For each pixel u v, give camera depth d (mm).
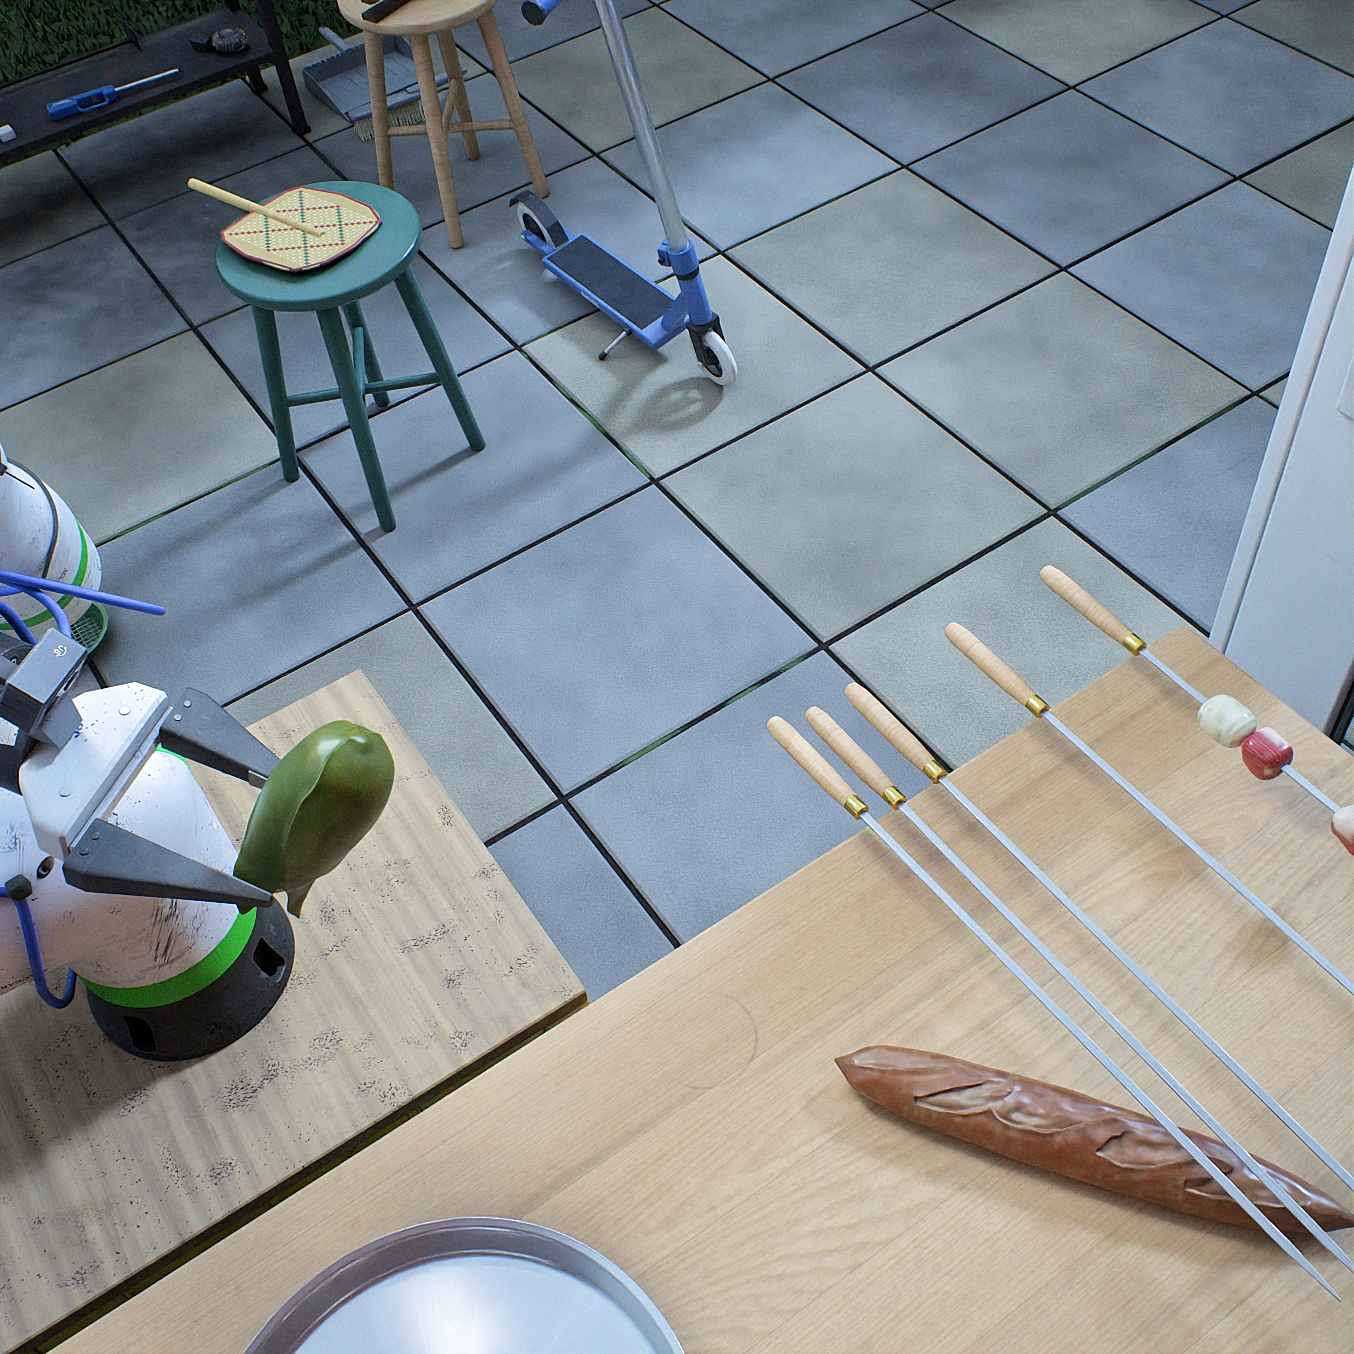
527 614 2301
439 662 2251
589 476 2492
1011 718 2104
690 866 1987
